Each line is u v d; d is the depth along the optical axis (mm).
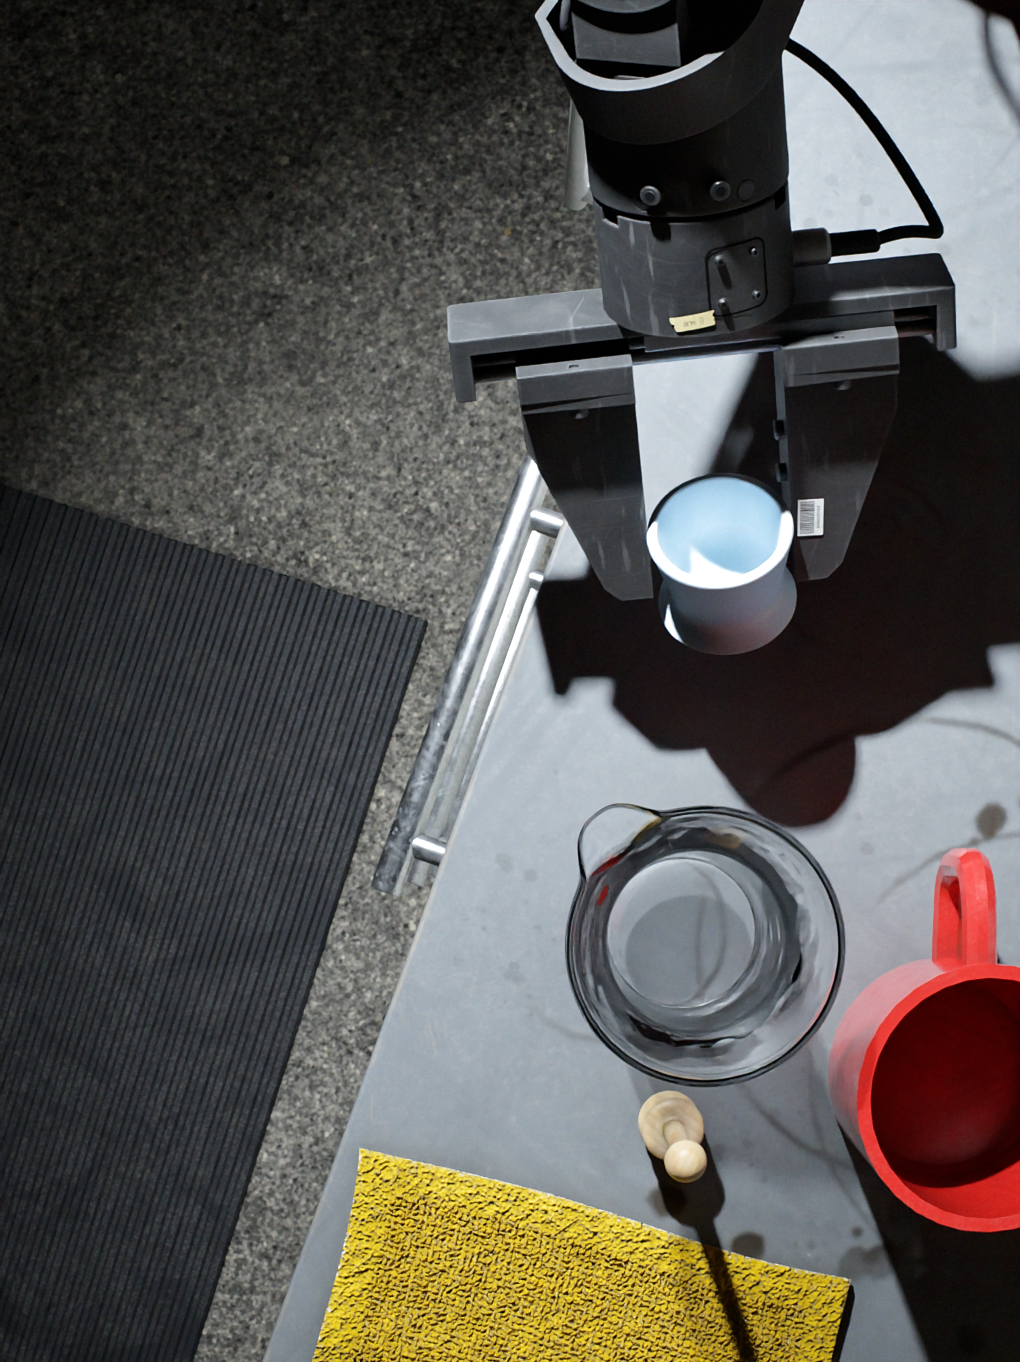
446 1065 796
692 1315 786
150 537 1710
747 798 802
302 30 1743
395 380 1723
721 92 644
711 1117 794
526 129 1737
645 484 810
